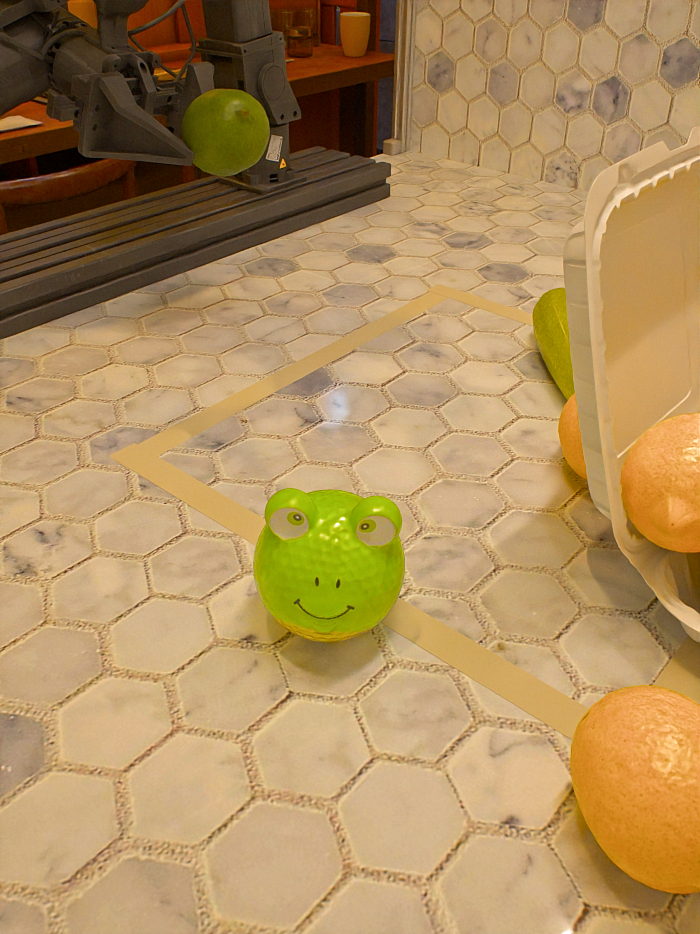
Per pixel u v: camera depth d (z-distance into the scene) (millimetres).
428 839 342
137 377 653
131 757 372
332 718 391
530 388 646
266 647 426
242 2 794
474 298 783
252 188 905
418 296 786
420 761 372
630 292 444
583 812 326
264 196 901
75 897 321
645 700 323
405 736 383
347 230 931
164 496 529
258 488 537
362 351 693
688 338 502
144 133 631
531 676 412
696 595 450
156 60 672
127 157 636
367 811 352
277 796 357
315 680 409
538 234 927
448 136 1153
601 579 470
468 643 429
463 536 500
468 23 1064
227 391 637
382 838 342
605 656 424
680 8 901
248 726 386
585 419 408
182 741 379
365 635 434
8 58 638
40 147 1719
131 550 486
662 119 962
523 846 340
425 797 358
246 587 462
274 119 864
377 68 2394
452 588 463
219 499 526
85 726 385
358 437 587
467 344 706
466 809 353
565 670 416
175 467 554
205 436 586
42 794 357
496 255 874
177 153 628
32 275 713
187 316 745
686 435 394
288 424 600
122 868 330
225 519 510
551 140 1059
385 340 710
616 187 370
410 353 691
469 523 510
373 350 695
